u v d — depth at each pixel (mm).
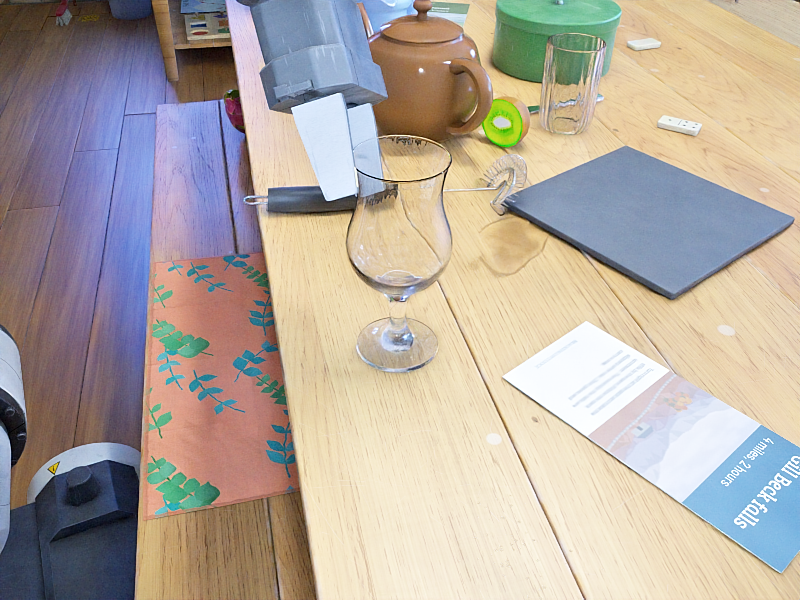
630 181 768
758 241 681
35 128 2636
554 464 478
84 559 1056
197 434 903
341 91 451
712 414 513
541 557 424
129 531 1094
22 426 725
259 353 1023
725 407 519
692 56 1103
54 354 1686
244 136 1573
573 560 423
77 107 2785
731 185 784
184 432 905
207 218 1306
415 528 438
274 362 1009
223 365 1002
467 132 807
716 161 828
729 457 483
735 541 434
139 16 3645
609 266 659
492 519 444
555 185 758
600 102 957
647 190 753
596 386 534
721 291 632
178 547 779
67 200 2236
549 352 562
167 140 1551
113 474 1156
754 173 807
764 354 568
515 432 500
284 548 781
